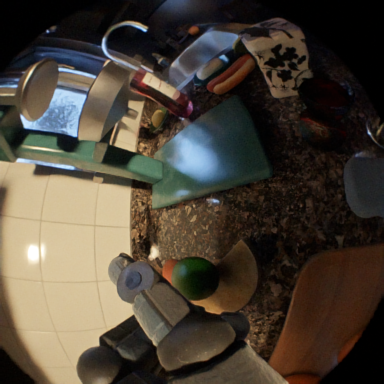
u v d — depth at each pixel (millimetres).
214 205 197
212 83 163
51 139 123
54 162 150
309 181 91
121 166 213
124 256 56
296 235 101
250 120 130
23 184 160
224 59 162
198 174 200
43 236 188
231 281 131
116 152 207
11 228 127
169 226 283
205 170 189
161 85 193
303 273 77
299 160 100
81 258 243
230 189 177
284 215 115
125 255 57
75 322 173
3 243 102
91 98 63
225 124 162
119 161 210
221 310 132
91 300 225
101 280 261
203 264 128
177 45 504
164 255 287
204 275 118
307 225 92
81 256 244
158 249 309
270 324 94
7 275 89
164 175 279
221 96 192
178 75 500
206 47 325
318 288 59
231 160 154
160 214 316
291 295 88
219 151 170
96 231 286
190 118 265
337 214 63
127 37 548
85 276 237
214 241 190
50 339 100
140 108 470
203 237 207
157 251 311
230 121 155
